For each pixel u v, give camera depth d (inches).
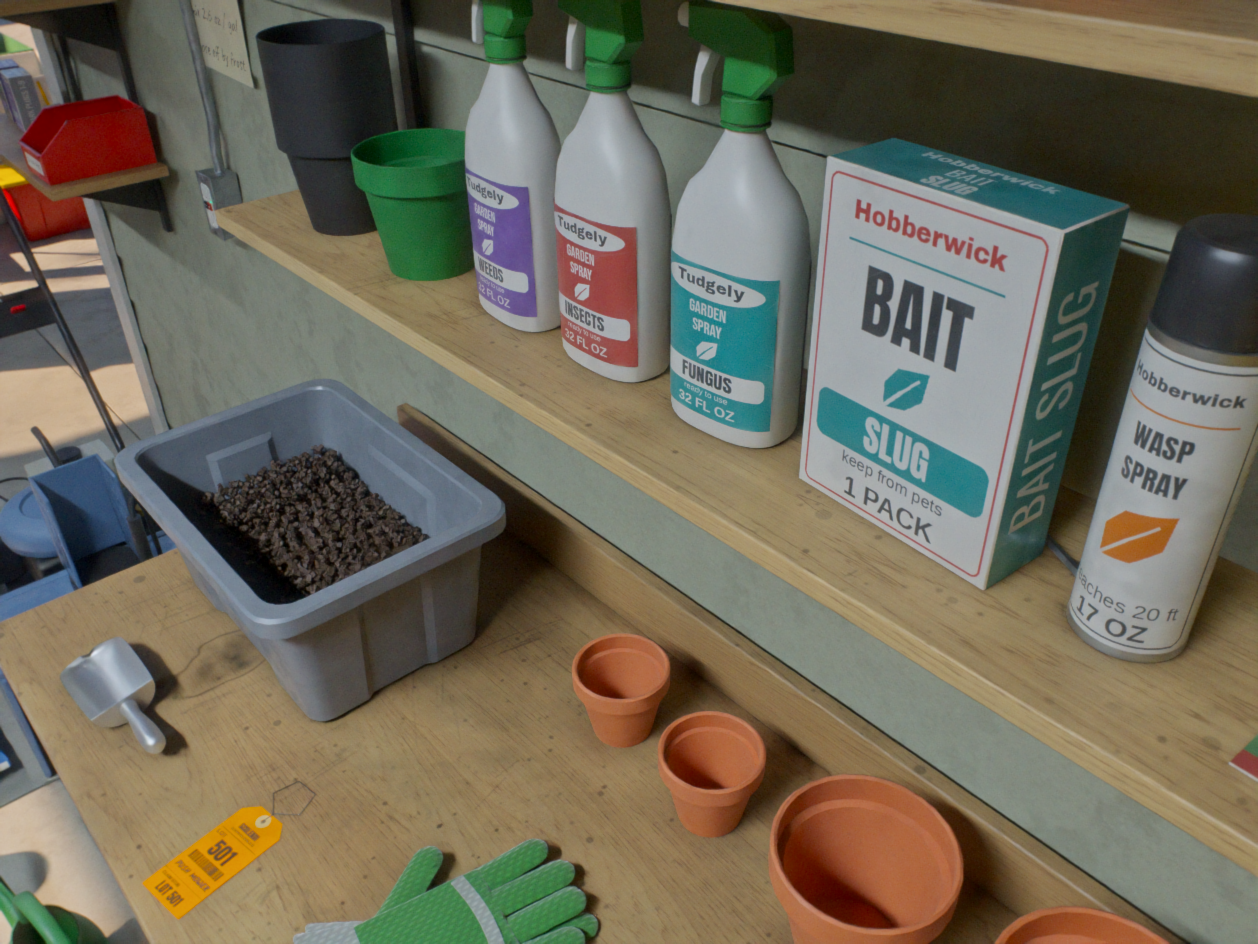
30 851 81.62
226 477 51.85
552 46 39.77
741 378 29.69
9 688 81.53
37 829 83.32
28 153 74.63
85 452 94.85
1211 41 15.00
